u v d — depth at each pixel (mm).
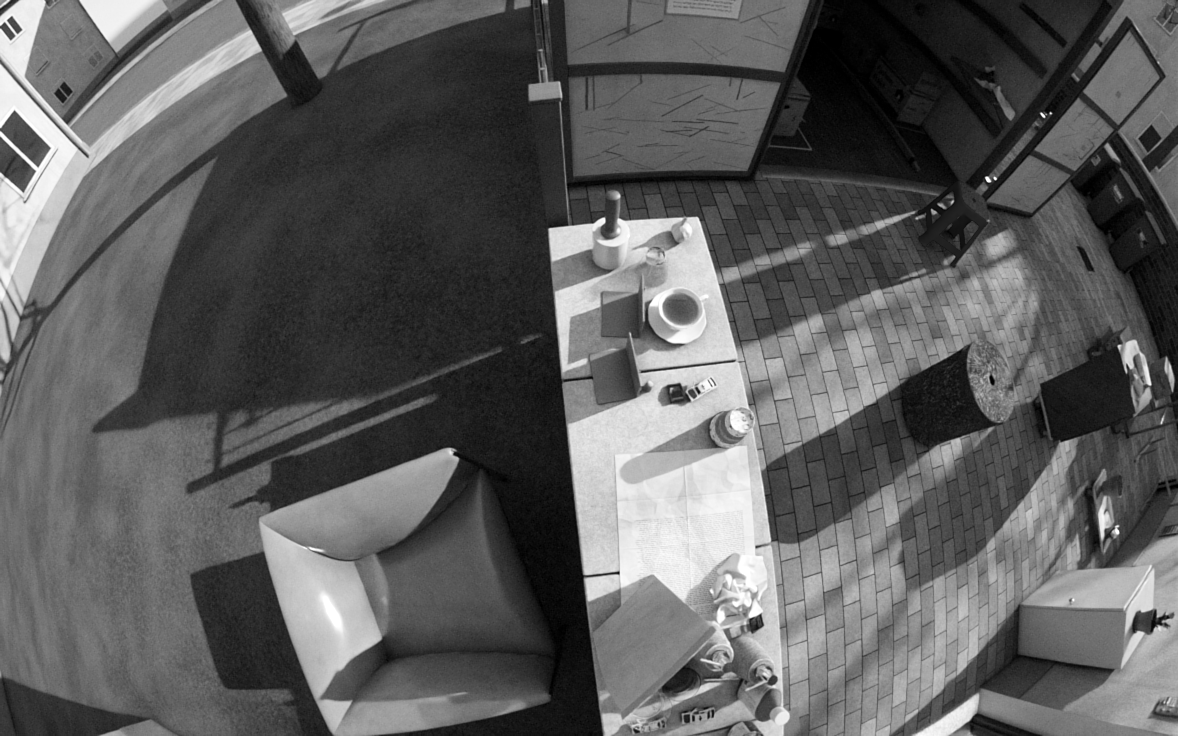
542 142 829
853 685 1296
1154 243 1427
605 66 1443
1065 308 1940
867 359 1817
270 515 929
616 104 1658
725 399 926
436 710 778
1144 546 917
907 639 1341
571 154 1922
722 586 769
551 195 998
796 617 1442
